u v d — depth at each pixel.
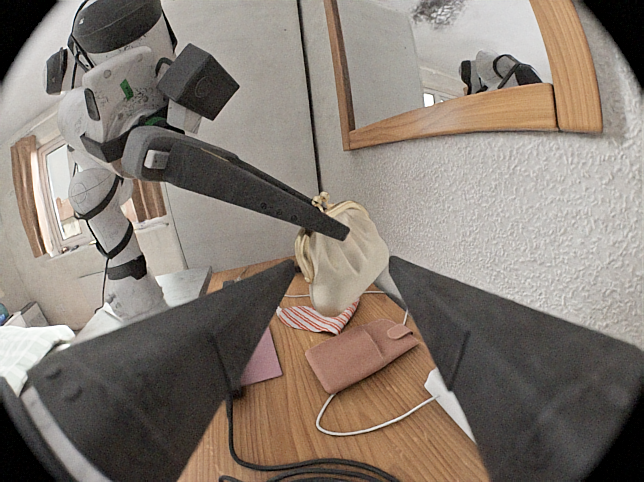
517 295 0.188
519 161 0.159
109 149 0.116
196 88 0.123
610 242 0.076
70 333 0.712
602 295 0.084
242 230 0.757
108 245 0.361
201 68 0.112
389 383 0.252
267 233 0.791
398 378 0.257
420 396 0.221
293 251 0.846
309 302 0.467
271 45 0.571
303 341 0.355
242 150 0.672
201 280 0.591
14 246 0.817
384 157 0.402
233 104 0.610
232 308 0.058
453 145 0.241
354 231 0.172
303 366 0.301
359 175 0.519
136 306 0.418
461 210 0.258
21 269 0.909
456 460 0.127
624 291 0.060
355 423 0.203
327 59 0.501
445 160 0.263
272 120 0.671
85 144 0.110
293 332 0.379
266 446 0.179
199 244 0.718
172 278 0.618
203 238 0.717
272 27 0.542
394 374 0.265
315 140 0.772
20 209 0.744
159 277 0.633
